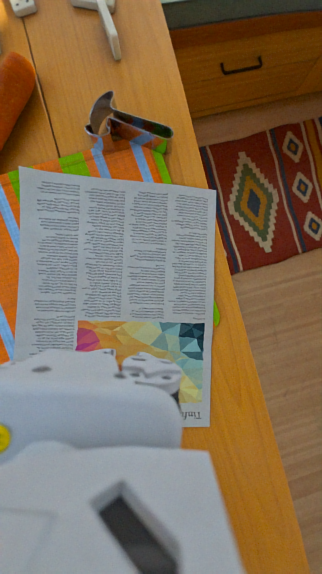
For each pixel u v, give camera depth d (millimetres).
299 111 1048
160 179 227
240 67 768
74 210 218
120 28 230
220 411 231
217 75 773
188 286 226
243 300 1007
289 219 1030
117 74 229
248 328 1007
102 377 52
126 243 221
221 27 613
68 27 225
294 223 1031
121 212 222
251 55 736
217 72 762
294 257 1033
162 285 224
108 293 219
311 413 1024
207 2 553
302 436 1018
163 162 227
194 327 226
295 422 1016
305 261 1037
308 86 939
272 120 1036
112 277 220
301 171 1038
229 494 230
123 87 229
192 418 227
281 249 1021
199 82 780
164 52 234
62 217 217
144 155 226
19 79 199
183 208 228
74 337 215
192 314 226
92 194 220
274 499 234
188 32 604
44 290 214
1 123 200
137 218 223
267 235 1019
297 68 835
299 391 1021
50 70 223
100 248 219
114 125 210
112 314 219
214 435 230
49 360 59
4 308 211
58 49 224
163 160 227
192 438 228
